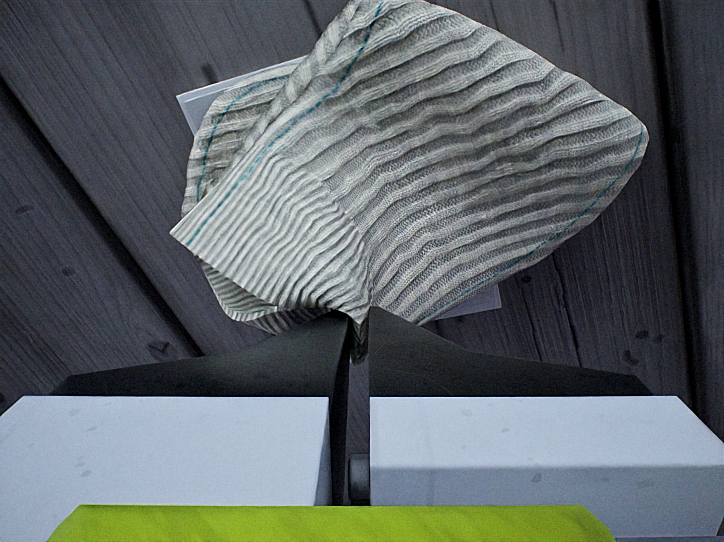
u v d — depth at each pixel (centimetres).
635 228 15.1
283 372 6.5
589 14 12.2
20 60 13.9
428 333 8.8
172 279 17.6
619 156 12.7
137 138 14.9
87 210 16.5
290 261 10.1
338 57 11.6
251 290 10.3
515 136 12.3
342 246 10.4
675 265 15.7
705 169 13.8
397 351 7.6
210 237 10.8
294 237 10.3
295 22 12.8
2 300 18.8
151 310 18.4
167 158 15.2
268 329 12.5
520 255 14.5
